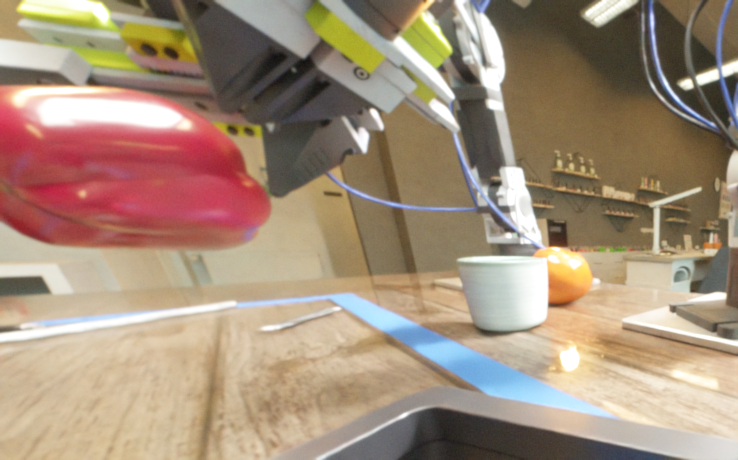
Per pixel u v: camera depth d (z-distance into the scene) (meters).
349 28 0.162
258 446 0.137
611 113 4.262
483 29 0.455
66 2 0.190
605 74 4.060
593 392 0.190
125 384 0.193
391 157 2.618
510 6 3.062
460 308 0.421
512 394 0.186
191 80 0.207
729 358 0.249
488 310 0.294
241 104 0.177
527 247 0.612
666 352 0.261
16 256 1.374
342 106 0.201
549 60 3.464
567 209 4.042
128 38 0.186
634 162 4.785
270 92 0.183
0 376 0.202
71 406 0.167
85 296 0.472
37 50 0.180
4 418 0.156
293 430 0.149
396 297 0.496
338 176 4.586
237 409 0.166
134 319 0.325
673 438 0.097
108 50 0.198
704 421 0.161
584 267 0.442
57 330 0.284
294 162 0.212
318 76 0.182
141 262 1.924
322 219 4.552
